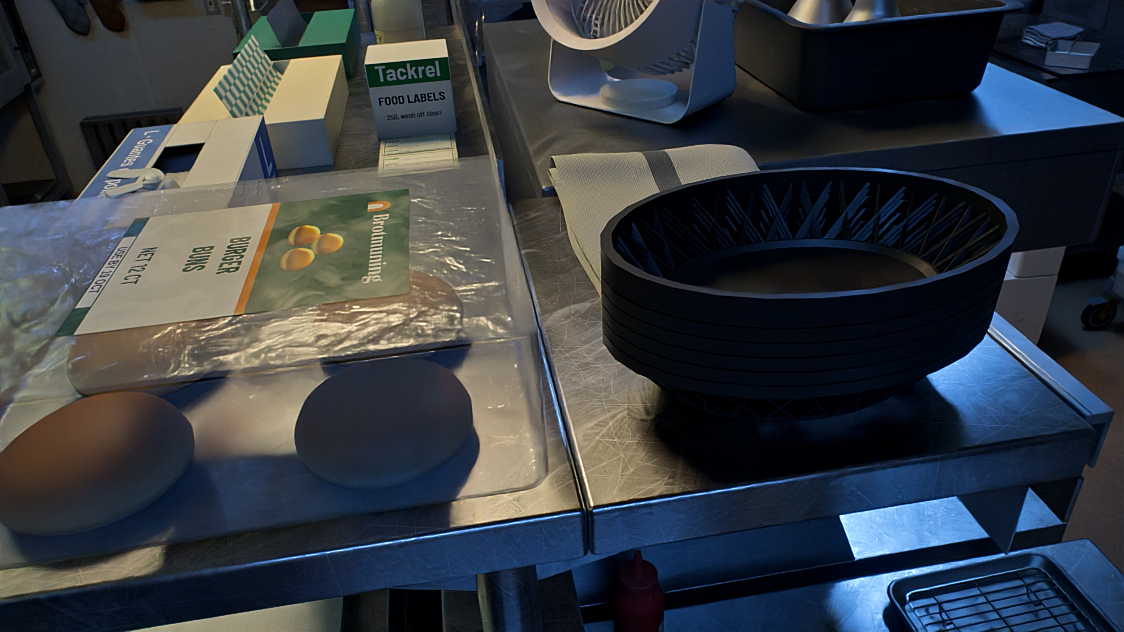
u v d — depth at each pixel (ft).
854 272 1.618
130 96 14.750
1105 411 1.512
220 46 14.565
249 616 3.037
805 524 3.553
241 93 2.920
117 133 14.600
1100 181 2.885
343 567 1.342
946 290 1.341
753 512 1.431
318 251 1.508
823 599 3.557
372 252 1.492
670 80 3.491
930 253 1.679
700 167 2.528
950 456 1.441
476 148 2.899
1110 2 11.066
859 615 3.478
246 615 3.042
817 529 3.582
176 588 1.308
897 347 1.371
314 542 1.339
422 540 1.342
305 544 1.336
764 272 1.632
